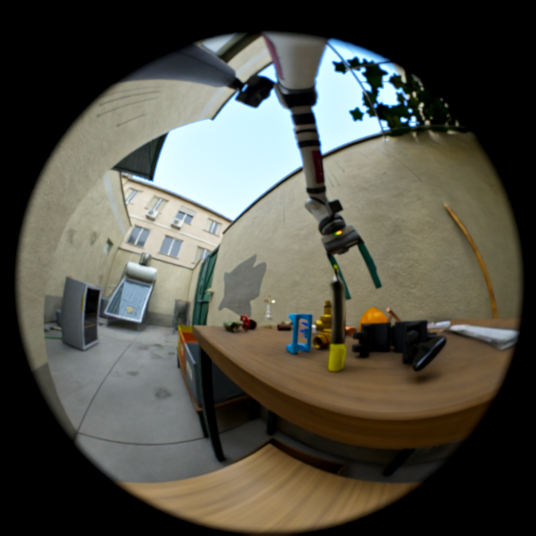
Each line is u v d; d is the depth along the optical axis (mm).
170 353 1366
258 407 606
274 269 822
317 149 140
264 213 1119
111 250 1580
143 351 1044
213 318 1453
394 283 317
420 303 222
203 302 2209
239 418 528
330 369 105
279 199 992
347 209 509
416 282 246
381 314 162
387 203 342
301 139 126
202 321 2049
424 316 199
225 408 615
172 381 746
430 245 197
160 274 3105
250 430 419
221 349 173
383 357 103
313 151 142
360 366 100
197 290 2850
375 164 354
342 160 539
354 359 124
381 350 125
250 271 1031
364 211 437
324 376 95
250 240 1176
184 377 597
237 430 403
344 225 210
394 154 224
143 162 448
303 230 710
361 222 448
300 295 630
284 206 910
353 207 483
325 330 303
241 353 165
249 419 532
